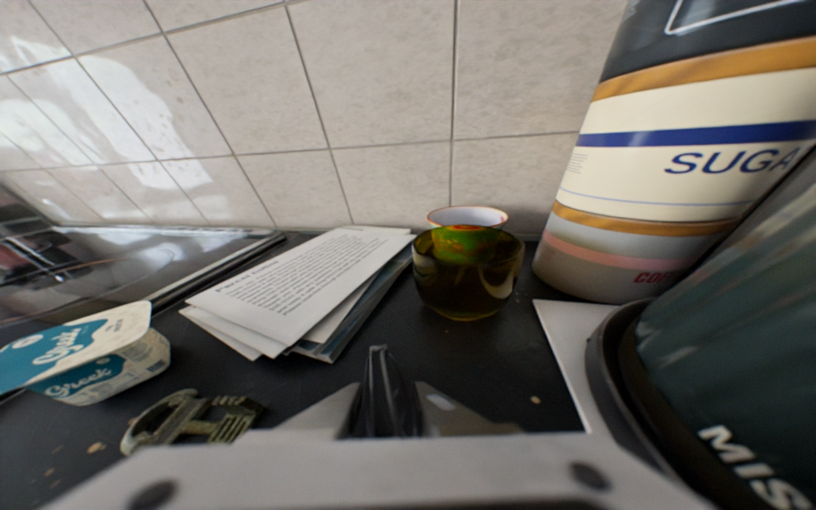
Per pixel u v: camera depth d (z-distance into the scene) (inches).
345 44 8.48
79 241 15.61
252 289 7.93
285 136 11.37
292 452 2.02
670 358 3.60
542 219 11.51
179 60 10.05
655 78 4.32
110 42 10.11
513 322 6.96
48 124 14.00
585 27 7.01
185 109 11.49
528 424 4.49
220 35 9.09
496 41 7.61
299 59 9.08
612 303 7.31
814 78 3.48
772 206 6.61
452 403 3.72
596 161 5.72
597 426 4.23
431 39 7.90
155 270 10.76
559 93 8.16
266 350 5.56
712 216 5.09
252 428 4.74
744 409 2.63
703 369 3.11
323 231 15.18
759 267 2.87
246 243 13.23
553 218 7.70
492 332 6.66
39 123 14.10
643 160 4.95
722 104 3.95
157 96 11.34
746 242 3.42
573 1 6.73
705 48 3.79
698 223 5.21
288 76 9.57
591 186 6.00
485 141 9.67
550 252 7.97
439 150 10.31
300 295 7.42
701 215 5.09
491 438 2.24
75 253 13.53
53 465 4.38
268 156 12.32
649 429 3.65
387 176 11.67
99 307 8.28
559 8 6.87
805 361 2.29
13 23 10.42
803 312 2.32
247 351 5.70
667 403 3.54
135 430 4.67
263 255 12.66
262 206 14.90
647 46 4.32
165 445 4.38
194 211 16.66
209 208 16.11
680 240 5.52
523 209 11.36
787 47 3.36
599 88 5.47
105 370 5.15
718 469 2.87
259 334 6.07
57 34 10.38
